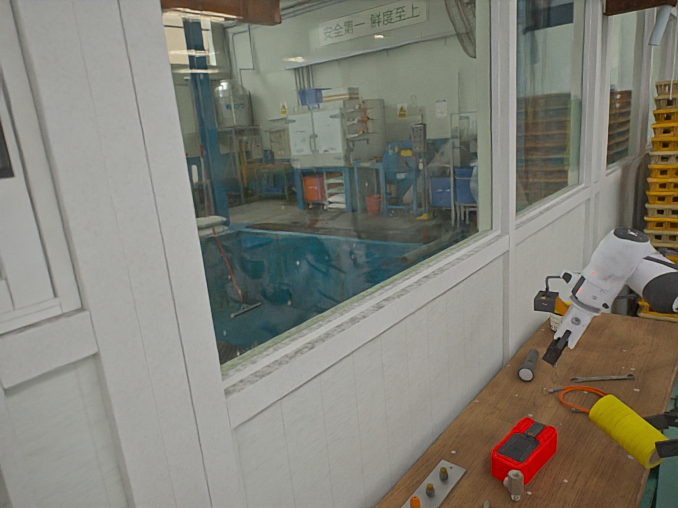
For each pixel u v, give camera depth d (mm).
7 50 476
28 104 494
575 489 1002
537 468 1054
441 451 1154
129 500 622
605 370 1436
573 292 1123
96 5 520
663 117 2529
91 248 541
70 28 503
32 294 517
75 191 522
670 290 1001
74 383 562
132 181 569
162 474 639
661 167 2572
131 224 574
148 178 584
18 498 508
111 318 566
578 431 1179
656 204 2643
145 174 581
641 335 1627
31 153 500
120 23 541
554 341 1174
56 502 560
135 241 579
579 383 1382
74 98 512
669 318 2726
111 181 551
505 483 990
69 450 565
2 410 489
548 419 1235
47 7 485
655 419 999
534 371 1413
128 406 593
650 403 1261
